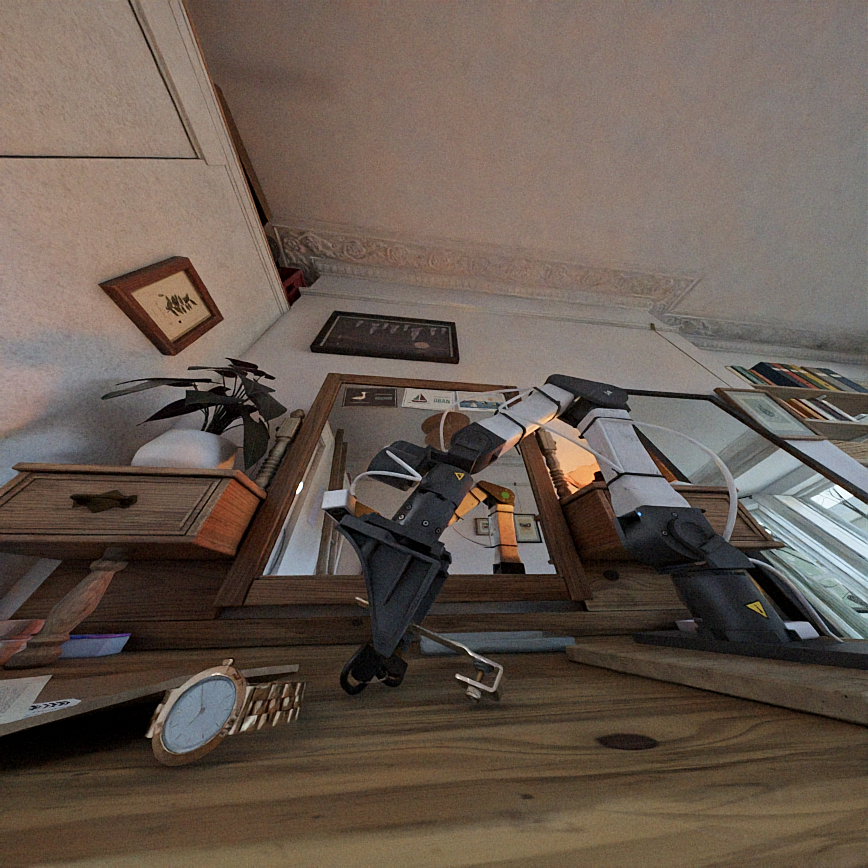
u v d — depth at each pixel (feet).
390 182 4.883
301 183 4.877
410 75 3.898
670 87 4.023
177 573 1.573
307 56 3.750
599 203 5.185
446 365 3.812
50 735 0.450
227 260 3.019
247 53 3.723
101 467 1.395
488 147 4.526
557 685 0.671
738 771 0.326
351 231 5.500
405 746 0.396
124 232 1.968
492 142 4.477
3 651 1.031
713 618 0.826
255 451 1.856
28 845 0.240
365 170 4.743
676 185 4.976
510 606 1.784
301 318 4.314
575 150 4.571
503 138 4.440
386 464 1.108
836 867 0.265
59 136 1.611
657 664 0.701
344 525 0.846
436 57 3.772
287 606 1.647
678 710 0.508
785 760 0.346
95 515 1.258
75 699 0.584
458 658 1.019
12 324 1.469
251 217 3.315
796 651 0.663
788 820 0.283
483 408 2.750
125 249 1.985
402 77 3.911
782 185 4.998
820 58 3.825
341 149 4.520
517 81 3.956
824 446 3.471
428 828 0.255
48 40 1.529
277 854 0.237
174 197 2.325
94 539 1.170
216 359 2.999
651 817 0.274
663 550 0.941
